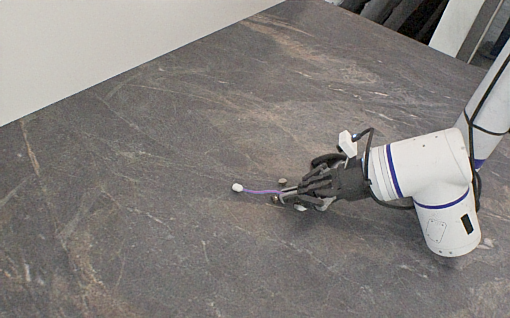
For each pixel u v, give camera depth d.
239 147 1.112
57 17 0.985
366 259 0.931
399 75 1.574
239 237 0.906
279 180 1.035
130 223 0.877
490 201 1.157
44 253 0.792
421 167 0.839
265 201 0.994
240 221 0.937
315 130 1.230
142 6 1.187
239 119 1.196
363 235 0.979
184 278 0.812
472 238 0.901
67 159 0.967
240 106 1.241
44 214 0.852
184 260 0.840
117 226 0.866
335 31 1.737
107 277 0.783
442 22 2.572
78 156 0.980
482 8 2.396
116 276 0.788
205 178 1.009
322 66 1.507
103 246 0.827
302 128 1.224
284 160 1.110
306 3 1.886
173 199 0.944
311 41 1.630
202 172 1.021
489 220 1.101
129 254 0.825
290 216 0.976
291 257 0.896
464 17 2.508
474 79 1.674
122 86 1.199
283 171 1.080
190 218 0.916
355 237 0.970
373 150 0.894
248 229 0.926
